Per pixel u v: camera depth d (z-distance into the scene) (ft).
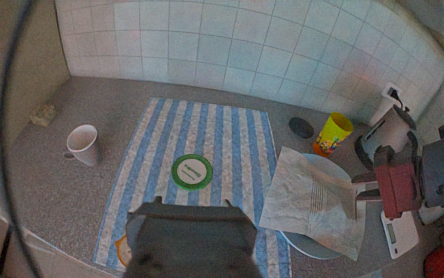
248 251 0.357
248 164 1.475
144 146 1.429
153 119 1.649
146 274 0.191
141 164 1.313
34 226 0.746
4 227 1.891
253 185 1.349
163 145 1.469
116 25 1.546
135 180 1.215
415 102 1.805
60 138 1.311
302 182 1.219
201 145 1.533
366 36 1.387
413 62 1.389
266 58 1.800
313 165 1.447
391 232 1.067
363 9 1.183
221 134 1.652
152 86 2.024
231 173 1.394
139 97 1.858
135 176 1.236
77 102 1.667
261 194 1.305
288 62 1.801
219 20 1.540
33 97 1.364
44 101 1.575
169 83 2.108
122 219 1.004
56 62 1.625
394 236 1.036
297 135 1.830
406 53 1.348
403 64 1.466
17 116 1.148
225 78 2.025
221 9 1.455
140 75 2.035
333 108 2.169
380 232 1.132
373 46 1.443
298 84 1.985
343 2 1.199
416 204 0.461
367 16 1.222
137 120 1.628
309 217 0.972
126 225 0.434
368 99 1.970
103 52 1.781
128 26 1.569
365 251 1.016
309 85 1.974
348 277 0.876
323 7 1.294
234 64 1.888
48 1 1.062
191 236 0.380
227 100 2.035
